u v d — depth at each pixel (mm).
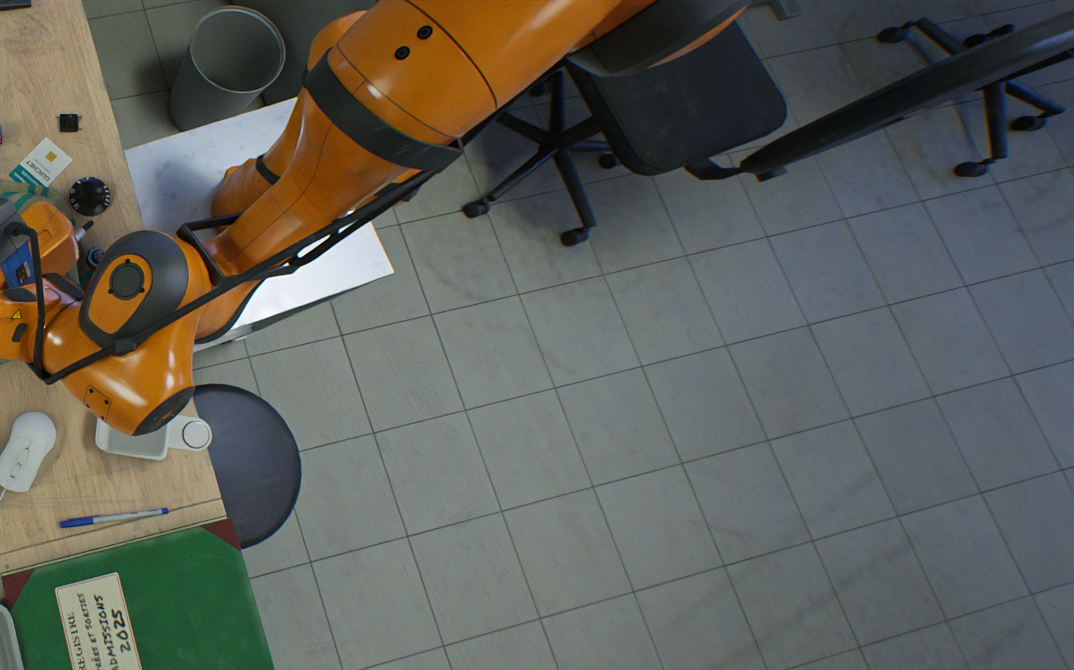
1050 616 1746
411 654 1645
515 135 1956
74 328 544
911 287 1922
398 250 1862
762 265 1911
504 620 1672
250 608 748
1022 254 1963
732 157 1979
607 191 1934
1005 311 1922
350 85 398
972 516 1791
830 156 1998
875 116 1100
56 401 806
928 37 2105
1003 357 1892
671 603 1702
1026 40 965
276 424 1178
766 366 1848
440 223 1886
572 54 437
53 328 553
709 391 1825
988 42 997
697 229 1924
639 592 1704
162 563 753
